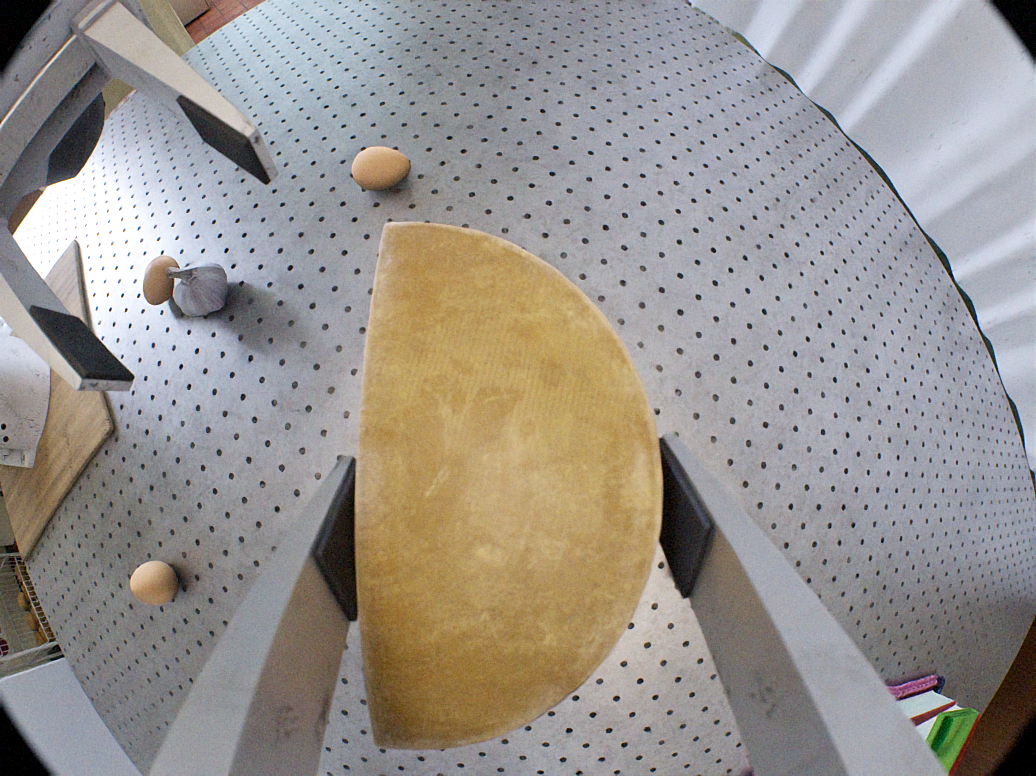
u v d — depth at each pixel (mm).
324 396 319
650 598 300
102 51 58
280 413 315
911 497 319
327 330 329
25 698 368
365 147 364
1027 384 305
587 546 82
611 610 79
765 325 343
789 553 308
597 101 382
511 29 404
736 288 348
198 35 1498
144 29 58
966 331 360
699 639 294
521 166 362
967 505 318
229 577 288
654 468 86
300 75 389
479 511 84
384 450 88
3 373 225
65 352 60
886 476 322
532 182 359
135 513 291
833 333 345
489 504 85
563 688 75
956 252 359
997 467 328
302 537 70
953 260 369
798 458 323
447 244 102
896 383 340
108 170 363
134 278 333
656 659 290
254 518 299
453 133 368
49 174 137
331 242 343
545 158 365
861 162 395
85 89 73
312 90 383
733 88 401
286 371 322
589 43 403
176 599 280
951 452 329
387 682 75
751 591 56
